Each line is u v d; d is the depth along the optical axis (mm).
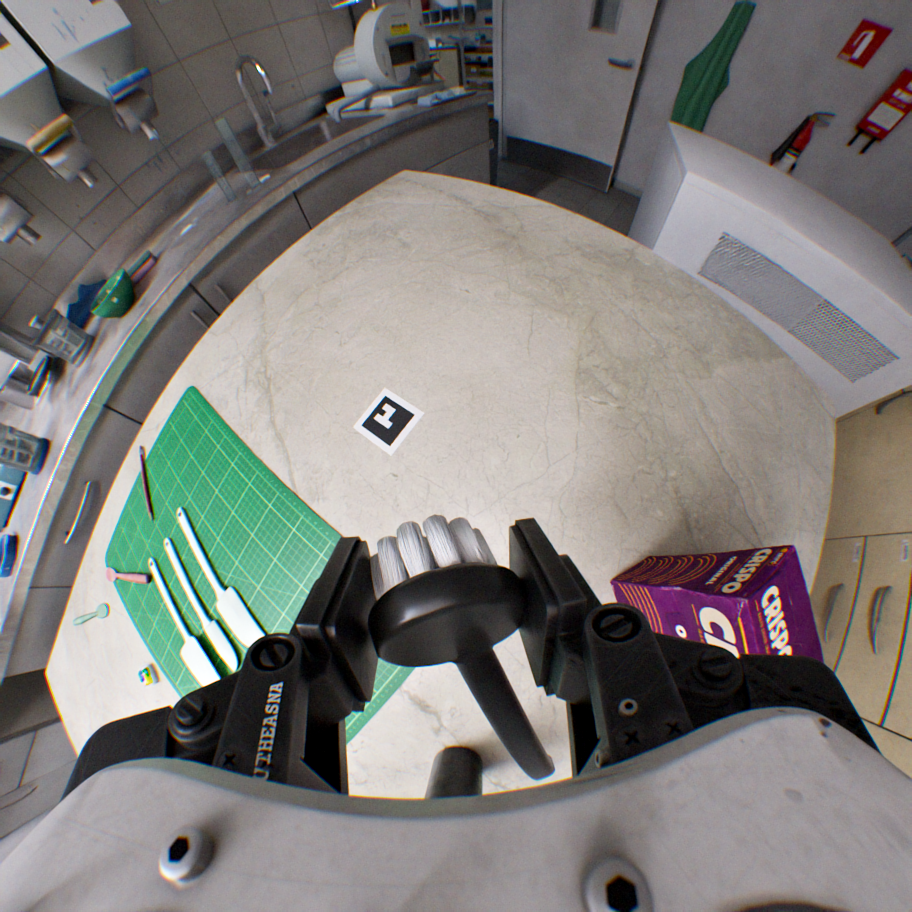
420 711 284
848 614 357
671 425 354
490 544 338
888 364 307
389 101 610
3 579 260
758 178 364
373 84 591
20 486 333
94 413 379
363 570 79
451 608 59
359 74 573
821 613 443
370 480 370
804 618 94
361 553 80
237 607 326
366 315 446
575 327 408
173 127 405
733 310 403
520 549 74
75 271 427
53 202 279
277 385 426
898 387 315
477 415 381
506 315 422
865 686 229
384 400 399
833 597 416
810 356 484
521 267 451
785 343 521
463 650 77
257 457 394
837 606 402
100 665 303
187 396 447
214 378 451
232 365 453
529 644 68
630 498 335
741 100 618
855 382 414
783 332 502
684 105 831
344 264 493
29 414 419
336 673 51
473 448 370
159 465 413
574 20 646
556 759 245
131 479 417
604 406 370
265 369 439
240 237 510
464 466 365
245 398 427
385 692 292
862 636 293
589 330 405
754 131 702
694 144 415
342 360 425
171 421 436
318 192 591
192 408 436
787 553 110
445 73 2908
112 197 403
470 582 63
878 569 325
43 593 334
